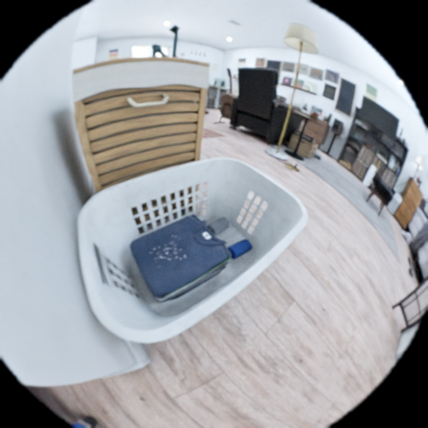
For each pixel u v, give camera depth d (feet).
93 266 0.729
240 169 1.791
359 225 2.621
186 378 0.842
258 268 0.795
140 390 0.662
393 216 4.058
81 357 0.291
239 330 1.225
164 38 6.767
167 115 1.208
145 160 1.466
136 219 1.847
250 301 1.453
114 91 0.776
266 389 0.702
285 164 4.274
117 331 0.489
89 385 0.500
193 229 1.571
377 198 5.020
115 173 1.305
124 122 1.029
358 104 3.993
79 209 1.270
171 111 1.199
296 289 1.540
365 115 3.494
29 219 0.370
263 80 3.783
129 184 1.262
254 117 5.656
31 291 0.243
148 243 1.369
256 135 6.750
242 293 1.518
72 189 1.167
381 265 1.672
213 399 0.669
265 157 4.454
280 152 4.948
